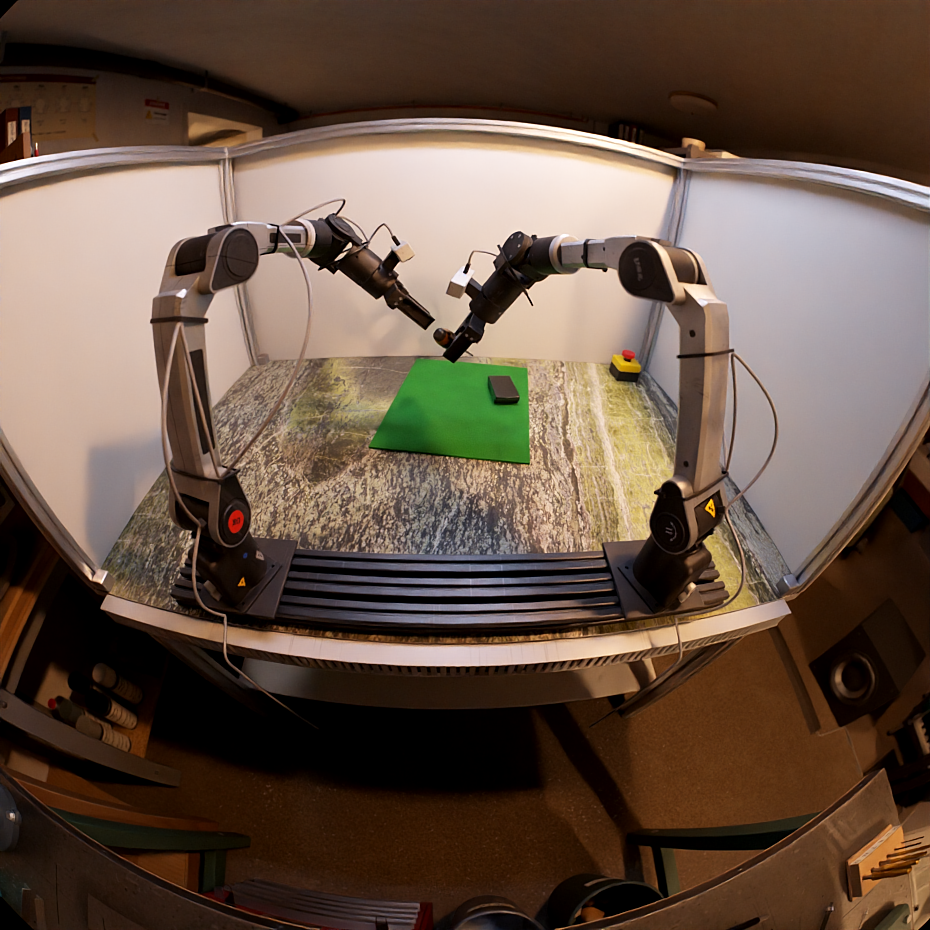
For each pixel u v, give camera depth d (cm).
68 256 30.6
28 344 26.8
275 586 43.9
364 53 111.5
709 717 97.1
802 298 46.9
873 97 38.0
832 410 43.3
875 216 26.6
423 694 88.6
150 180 43.5
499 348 107.9
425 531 58.1
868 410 35.8
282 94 149.7
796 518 51.4
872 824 13.0
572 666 44.8
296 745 88.3
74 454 38.8
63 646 67.9
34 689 48.0
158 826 38.5
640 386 101.7
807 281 44.8
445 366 102.4
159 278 55.7
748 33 47.3
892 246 25.5
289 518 57.9
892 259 26.2
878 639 76.2
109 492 47.4
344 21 75.9
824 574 141.3
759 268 56.6
